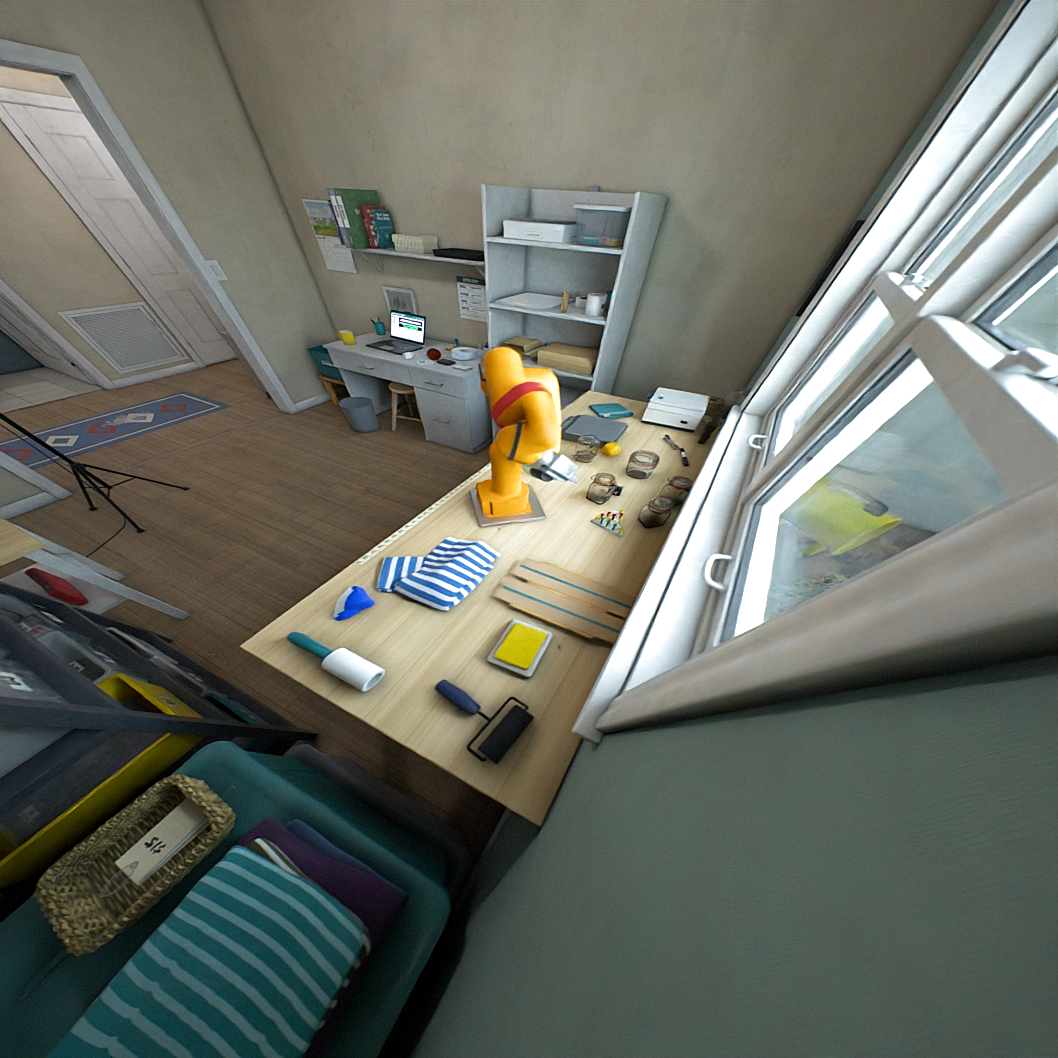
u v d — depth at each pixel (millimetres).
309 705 1353
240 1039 404
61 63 1494
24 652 708
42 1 1407
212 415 2987
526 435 646
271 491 2284
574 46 1332
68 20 1467
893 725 116
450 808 1145
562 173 1624
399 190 1970
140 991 425
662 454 1351
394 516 2161
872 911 94
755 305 1696
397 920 552
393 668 700
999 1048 65
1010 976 68
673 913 164
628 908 201
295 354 2861
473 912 691
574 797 455
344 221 1961
